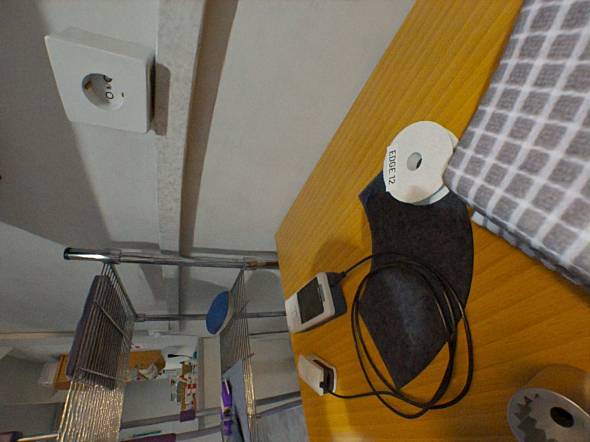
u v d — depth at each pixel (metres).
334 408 0.266
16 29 0.170
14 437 0.538
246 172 0.382
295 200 0.444
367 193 0.262
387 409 0.197
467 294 0.151
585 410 0.069
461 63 0.168
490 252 0.142
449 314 0.161
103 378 0.405
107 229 0.416
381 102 0.254
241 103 0.286
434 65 0.191
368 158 0.268
